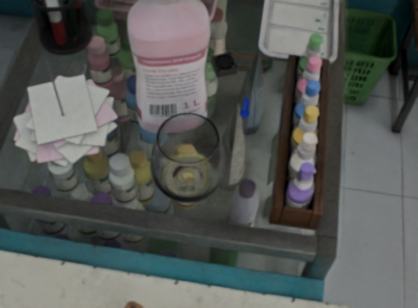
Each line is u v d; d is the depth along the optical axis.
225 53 0.870
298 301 0.732
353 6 1.955
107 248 0.801
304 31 0.910
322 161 0.733
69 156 0.759
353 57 1.801
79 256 0.794
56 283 0.739
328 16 0.929
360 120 2.006
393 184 1.870
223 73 0.856
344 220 1.798
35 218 0.765
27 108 0.811
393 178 1.882
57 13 0.809
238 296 0.734
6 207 0.752
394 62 2.083
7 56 2.142
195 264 0.791
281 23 0.918
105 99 0.808
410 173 1.894
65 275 0.745
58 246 0.802
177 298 0.732
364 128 1.988
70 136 0.766
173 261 0.793
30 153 0.769
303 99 0.738
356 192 1.852
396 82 2.102
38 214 0.753
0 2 2.205
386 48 1.915
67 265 0.753
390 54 1.840
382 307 1.648
